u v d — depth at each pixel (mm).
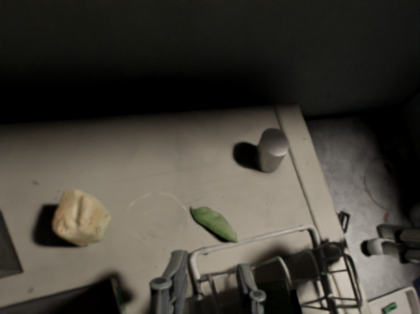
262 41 321
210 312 303
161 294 149
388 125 614
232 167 340
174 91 351
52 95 296
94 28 244
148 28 261
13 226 250
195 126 330
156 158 307
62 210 222
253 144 357
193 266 295
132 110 358
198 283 294
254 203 344
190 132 327
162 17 255
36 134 268
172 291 177
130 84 317
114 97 327
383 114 614
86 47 258
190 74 333
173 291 178
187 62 314
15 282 244
